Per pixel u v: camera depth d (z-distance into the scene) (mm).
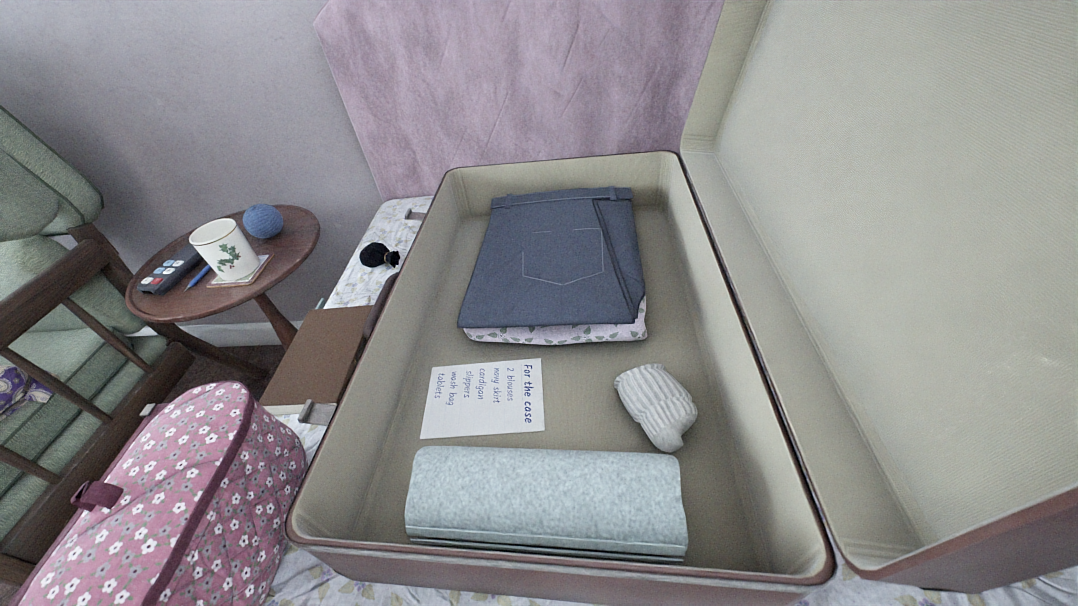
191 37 832
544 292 563
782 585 266
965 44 281
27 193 784
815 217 418
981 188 262
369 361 467
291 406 544
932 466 275
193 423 383
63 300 829
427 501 371
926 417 283
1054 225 222
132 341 1058
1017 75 248
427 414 520
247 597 362
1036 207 231
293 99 902
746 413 405
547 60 747
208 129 963
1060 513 166
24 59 885
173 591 308
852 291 360
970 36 278
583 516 346
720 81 621
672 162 699
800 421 334
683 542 334
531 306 544
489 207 813
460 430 497
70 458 853
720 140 670
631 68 746
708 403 479
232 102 916
